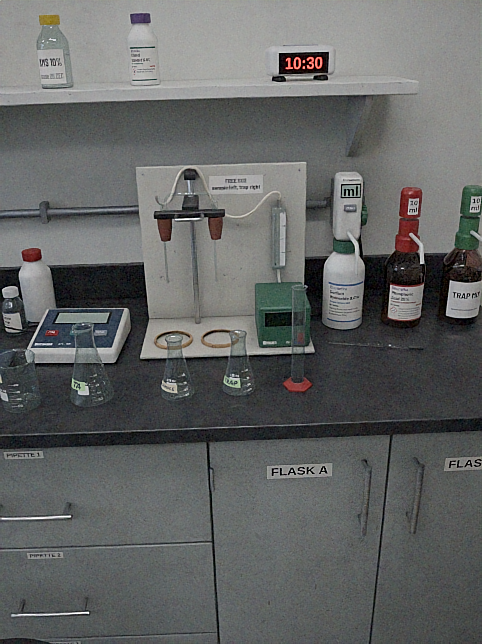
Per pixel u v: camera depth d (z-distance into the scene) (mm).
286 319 1269
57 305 1565
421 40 1386
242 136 1462
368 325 1416
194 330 1385
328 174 1506
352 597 1283
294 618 1303
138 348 1337
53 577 1232
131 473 1130
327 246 1583
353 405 1112
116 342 1285
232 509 1173
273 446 1116
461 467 1150
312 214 1547
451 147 1488
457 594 1291
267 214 1351
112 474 1130
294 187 1328
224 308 1440
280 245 1361
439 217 1560
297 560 1233
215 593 1280
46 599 1257
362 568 1249
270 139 1467
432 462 1143
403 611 1306
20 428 1068
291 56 1240
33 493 1142
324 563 1239
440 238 1584
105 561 1218
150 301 1427
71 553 1207
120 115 1433
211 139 1463
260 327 1277
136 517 1174
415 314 1385
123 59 1383
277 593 1270
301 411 1099
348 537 1213
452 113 1455
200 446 1110
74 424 1077
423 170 1510
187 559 1222
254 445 1113
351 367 1240
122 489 1145
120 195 1511
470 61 1408
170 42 1372
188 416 1092
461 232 1346
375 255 1584
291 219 1357
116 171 1486
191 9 1345
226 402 1132
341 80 1267
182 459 1121
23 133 1442
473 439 1125
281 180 1321
